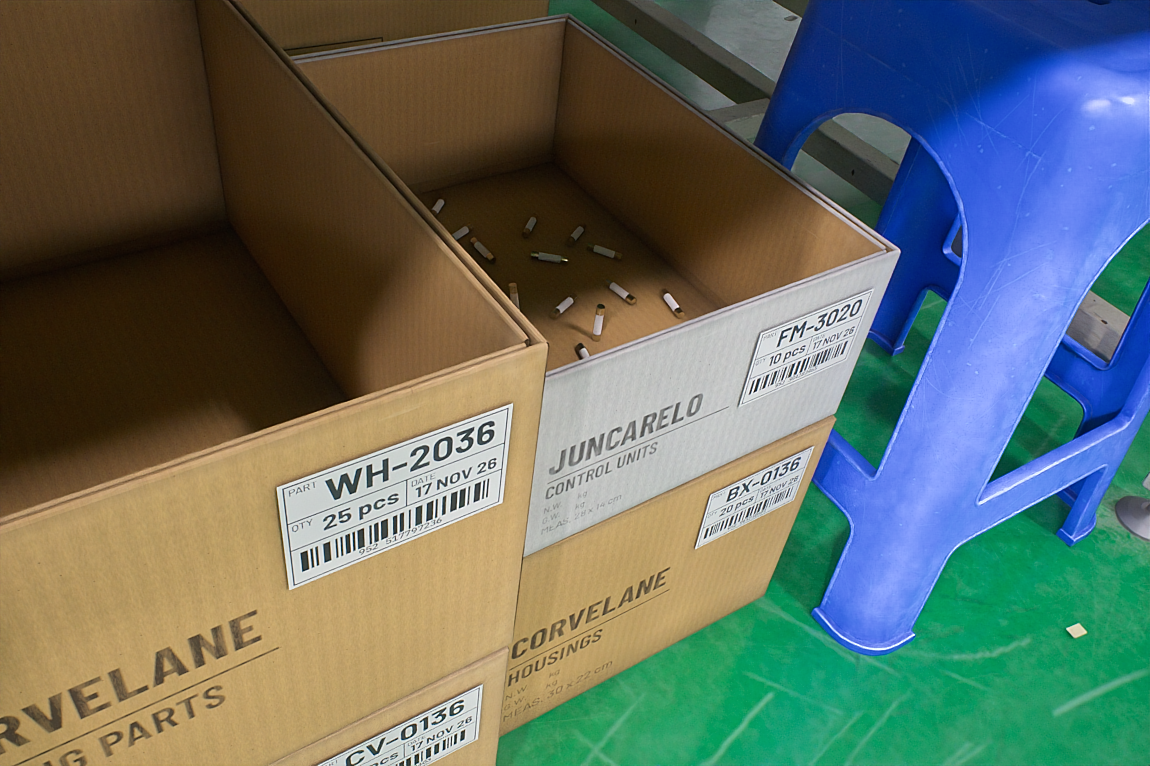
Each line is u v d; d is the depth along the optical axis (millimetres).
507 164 909
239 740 445
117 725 389
